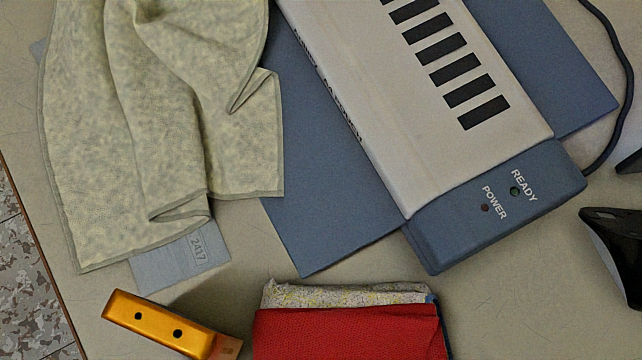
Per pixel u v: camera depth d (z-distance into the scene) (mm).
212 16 517
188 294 489
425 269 482
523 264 496
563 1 566
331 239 465
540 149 446
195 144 506
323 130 491
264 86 499
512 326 482
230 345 421
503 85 464
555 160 444
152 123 504
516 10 523
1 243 1271
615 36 549
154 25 501
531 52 511
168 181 493
